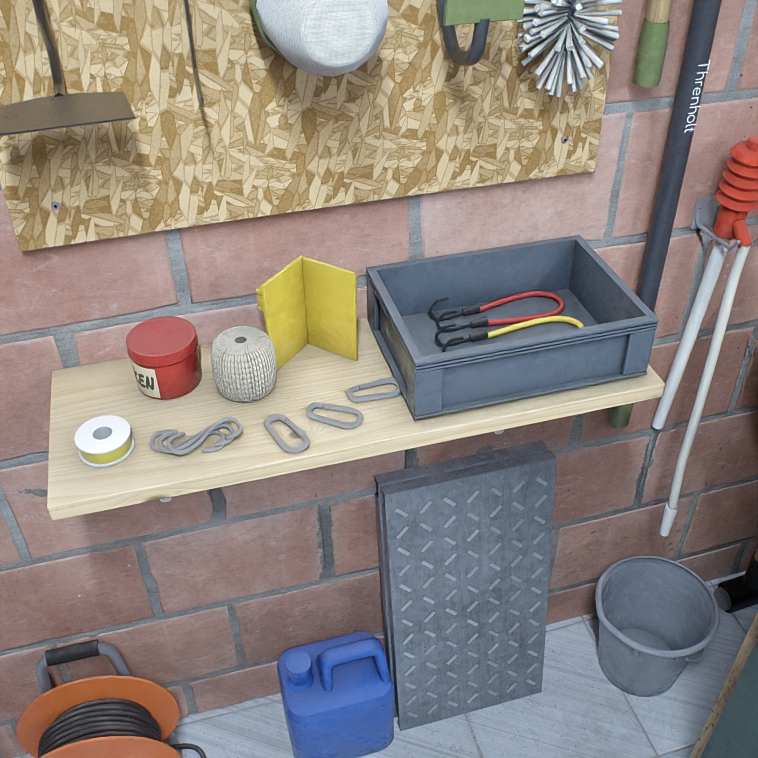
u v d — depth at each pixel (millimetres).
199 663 1519
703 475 1601
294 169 974
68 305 1018
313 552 1420
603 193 1138
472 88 973
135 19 828
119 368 1065
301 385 1036
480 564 1432
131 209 947
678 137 1065
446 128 995
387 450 969
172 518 1282
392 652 1501
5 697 1429
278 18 753
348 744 1497
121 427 942
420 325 1113
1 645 1346
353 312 1026
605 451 1474
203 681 1556
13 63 820
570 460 1462
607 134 1083
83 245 977
